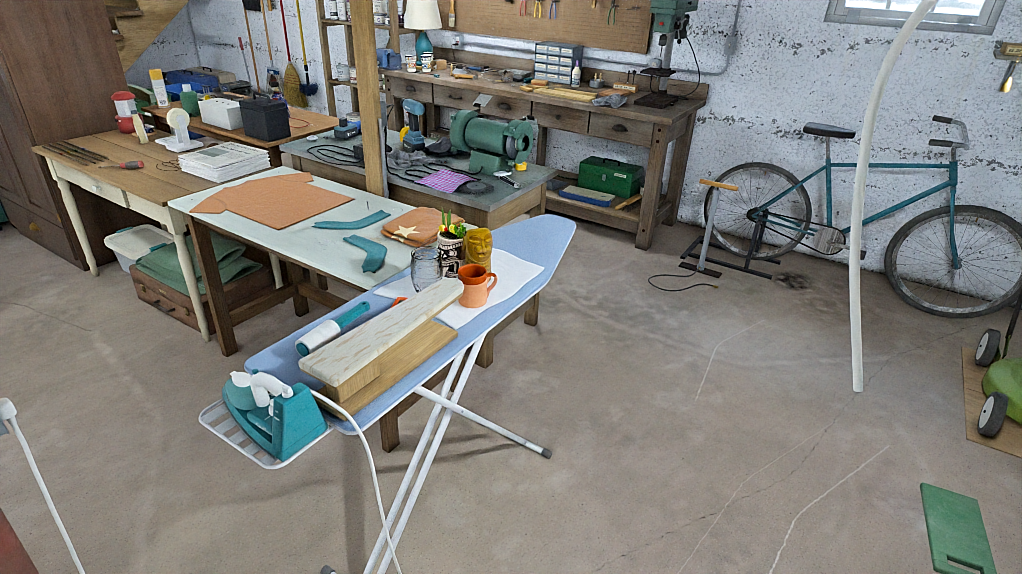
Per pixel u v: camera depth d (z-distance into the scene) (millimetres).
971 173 3298
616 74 4185
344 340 1268
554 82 4290
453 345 1461
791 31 3516
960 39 3102
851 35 3359
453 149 2698
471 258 1676
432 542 1997
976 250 3428
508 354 2923
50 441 2349
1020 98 3060
